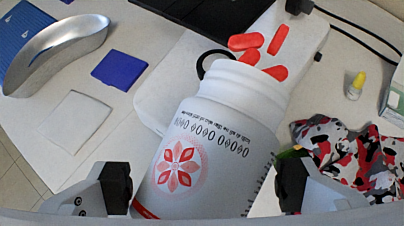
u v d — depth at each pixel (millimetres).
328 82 480
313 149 378
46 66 521
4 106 534
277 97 121
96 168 122
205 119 116
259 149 116
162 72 460
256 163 116
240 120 113
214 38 279
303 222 77
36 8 684
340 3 537
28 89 516
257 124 115
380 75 477
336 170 368
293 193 116
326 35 478
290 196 117
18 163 1501
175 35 567
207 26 285
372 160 381
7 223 76
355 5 514
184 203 110
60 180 443
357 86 426
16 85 534
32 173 1462
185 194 110
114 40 580
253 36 161
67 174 447
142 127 475
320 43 467
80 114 497
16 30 650
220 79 123
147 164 443
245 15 288
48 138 480
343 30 527
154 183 118
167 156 119
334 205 93
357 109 449
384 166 359
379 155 373
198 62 441
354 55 504
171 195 112
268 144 118
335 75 486
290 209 119
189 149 114
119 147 461
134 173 438
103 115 490
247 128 113
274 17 438
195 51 475
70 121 492
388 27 489
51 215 82
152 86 449
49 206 97
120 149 460
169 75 456
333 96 466
